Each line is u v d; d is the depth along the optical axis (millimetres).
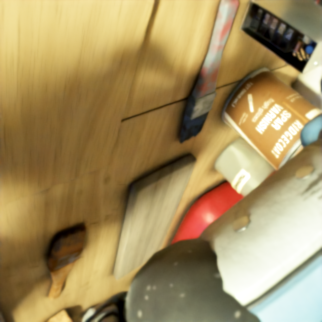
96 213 495
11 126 267
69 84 277
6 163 291
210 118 520
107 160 394
